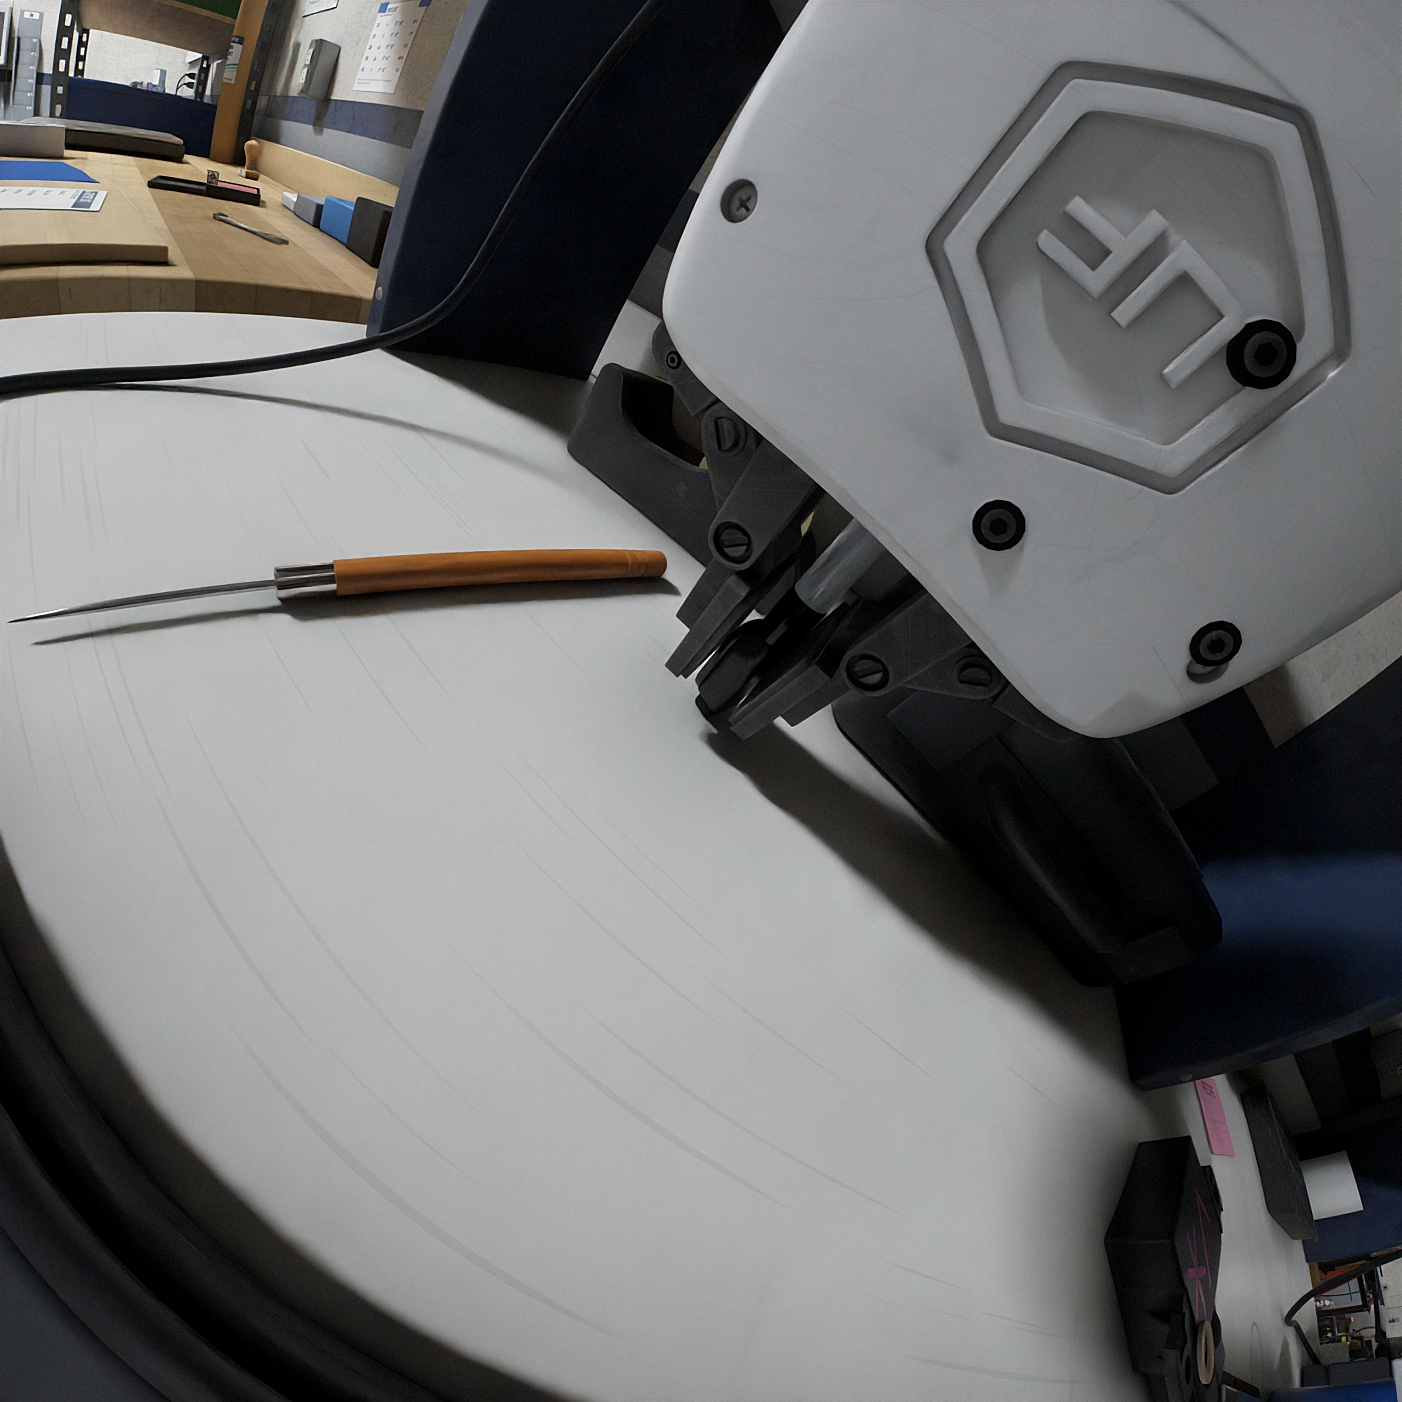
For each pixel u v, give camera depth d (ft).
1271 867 0.487
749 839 0.394
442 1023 0.183
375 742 0.257
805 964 0.335
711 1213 0.173
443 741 0.289
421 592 0.355
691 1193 0.178
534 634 0.405
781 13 0.401
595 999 0.237
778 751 0.503
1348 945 0.284
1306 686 0.644
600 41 0.352
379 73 0.950
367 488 0.389
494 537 0.459
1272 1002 0.347
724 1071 0.242
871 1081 0.284
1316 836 0.430
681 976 0.276
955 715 0.475
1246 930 0.465
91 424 0.201
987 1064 0.353
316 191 1.324
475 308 0.680
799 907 0.373
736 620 0.311
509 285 0.690
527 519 0.516
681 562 0.667
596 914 0.275
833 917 0.386
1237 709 0.773
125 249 0.299
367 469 0.405
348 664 0.276
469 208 0.501
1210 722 0.826
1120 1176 0.312
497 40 0.282
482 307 0.690
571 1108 0.186
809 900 0.384
